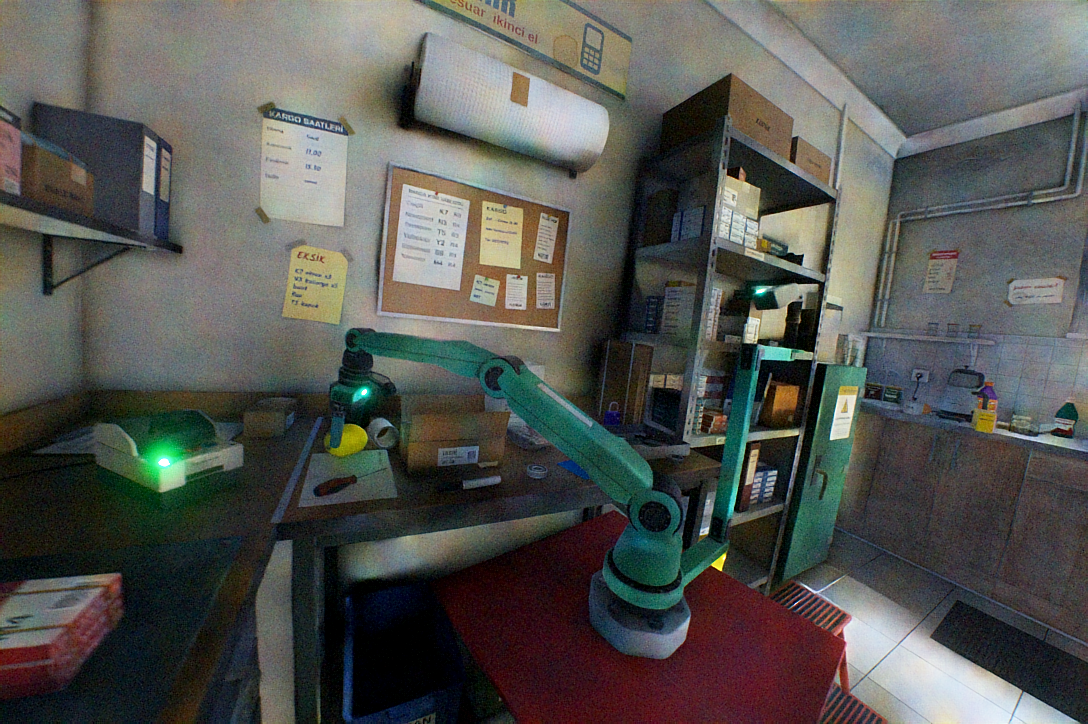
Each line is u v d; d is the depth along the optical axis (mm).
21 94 578
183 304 859
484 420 765
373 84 980
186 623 324
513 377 598
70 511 457
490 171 1166
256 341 943
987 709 1079
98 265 707
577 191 1319
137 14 738
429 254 1104
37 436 641
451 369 639
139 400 822
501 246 1204
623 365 1297
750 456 1389
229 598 366
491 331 1245
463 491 684
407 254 1075
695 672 498
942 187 2215
